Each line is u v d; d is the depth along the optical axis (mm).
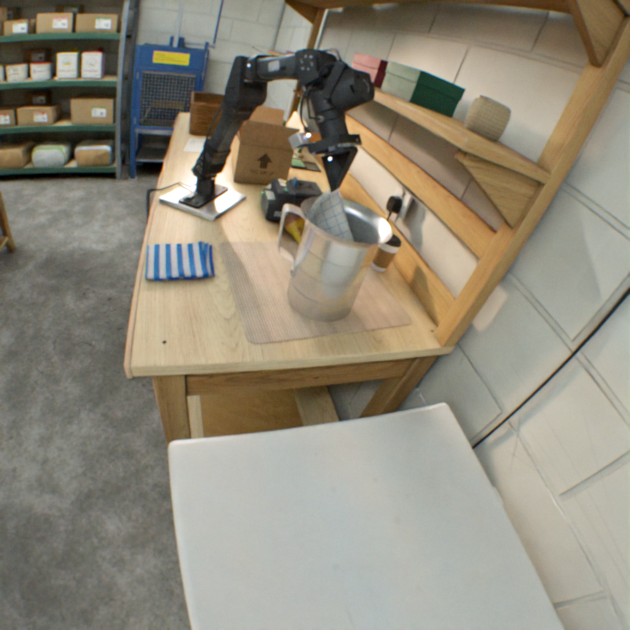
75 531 892
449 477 590
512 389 686
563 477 551
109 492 1046
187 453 492
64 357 1373
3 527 774
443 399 894
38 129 2093
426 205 943
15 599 630
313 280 681
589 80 409
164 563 939
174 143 1334
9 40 1492
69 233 2012
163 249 764
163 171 1096
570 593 480
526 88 593
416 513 522
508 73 627
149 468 1174
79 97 2163
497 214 714
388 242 904
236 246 866
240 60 640
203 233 874
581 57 461
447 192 799
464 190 803
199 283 728
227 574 378
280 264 861
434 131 482
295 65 570
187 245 802
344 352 703
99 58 1979
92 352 1452
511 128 649
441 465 607
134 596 818
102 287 1767
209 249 822
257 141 1076
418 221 981
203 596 346
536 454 616
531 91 583
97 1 1873
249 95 706
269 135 1062
